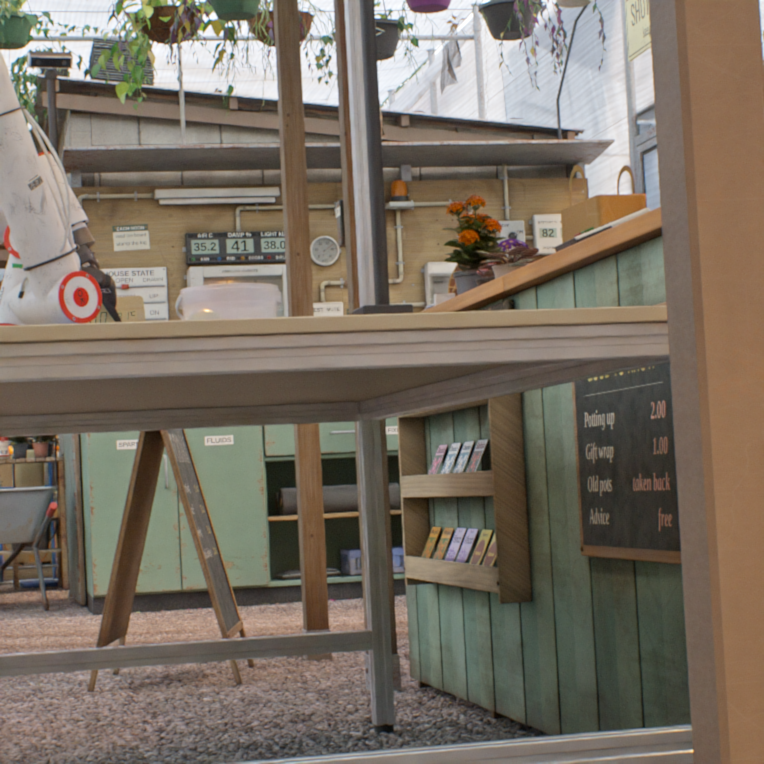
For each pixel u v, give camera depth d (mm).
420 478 4386
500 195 9673
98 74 9485
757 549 1048
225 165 9377
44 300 2877
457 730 4049
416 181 9589
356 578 8900
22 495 9117
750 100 1064
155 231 9307
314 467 5897
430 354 2249
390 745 3875
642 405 3052
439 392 3494
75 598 9718
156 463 5642
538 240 9641
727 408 1050
